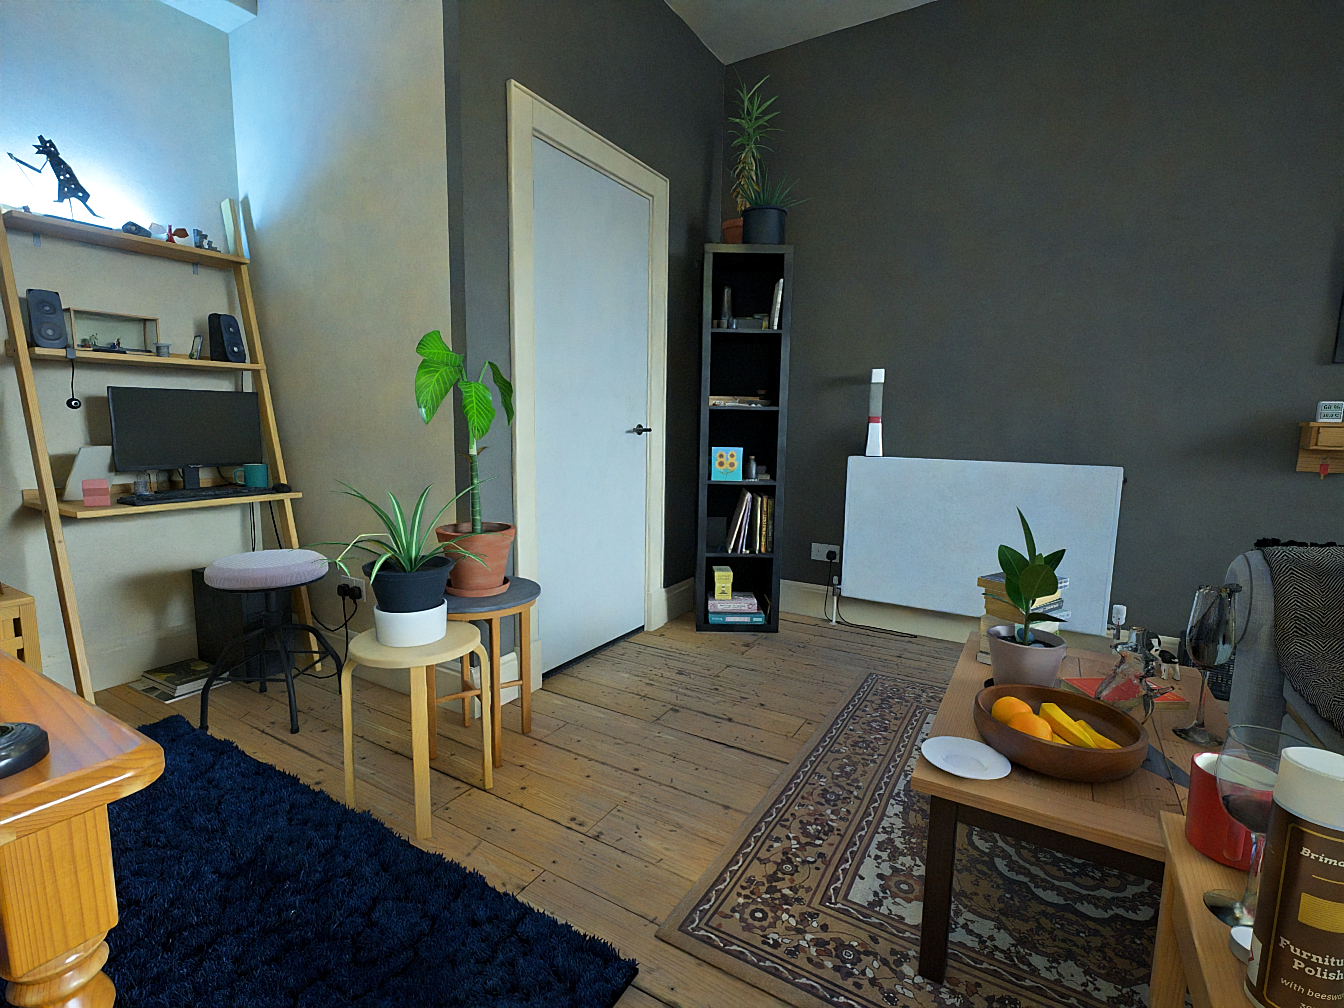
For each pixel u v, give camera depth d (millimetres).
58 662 2245
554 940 1240
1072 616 2691
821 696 2402
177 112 2428
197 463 2399
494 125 2068
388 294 2211
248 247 2631
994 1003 1130
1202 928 607
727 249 2875
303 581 2085
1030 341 2763
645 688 2448
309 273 2434
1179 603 2589
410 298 2156
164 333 2448
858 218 3076
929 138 2884
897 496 3008
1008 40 2693
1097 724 1226
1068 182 2637
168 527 2509
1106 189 2575
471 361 2064
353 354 2346
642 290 2869
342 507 2478
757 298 3257
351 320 2331
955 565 2907
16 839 449
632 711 2253
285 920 1278
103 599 2353
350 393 2379
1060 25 2597
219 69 2534
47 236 2147
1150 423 2578
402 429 2246
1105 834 964
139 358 2169
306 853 1465
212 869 1409
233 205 2552
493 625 1810
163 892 1328
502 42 2069
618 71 2592
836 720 2193
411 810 1668
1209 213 2422
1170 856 713
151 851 1462
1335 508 2327
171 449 2324
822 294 3201
